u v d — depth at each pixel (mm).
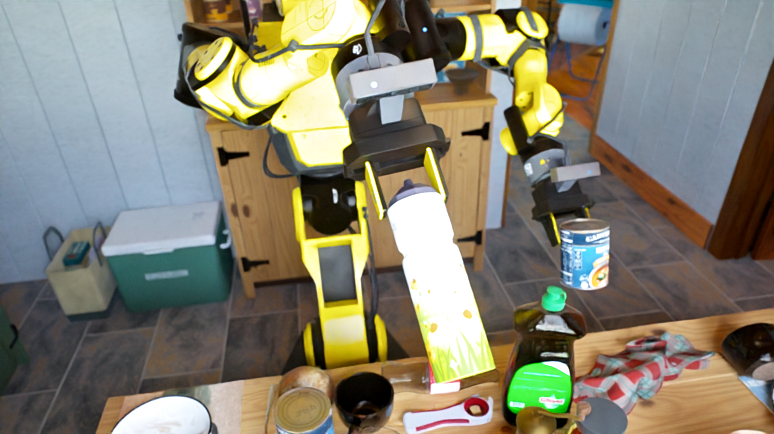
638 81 3024
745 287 2382
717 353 1032
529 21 1195
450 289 547
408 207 572
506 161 2688
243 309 2403
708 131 2531
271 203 2226
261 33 1072
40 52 2121
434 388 950
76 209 2494
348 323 1304
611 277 2484
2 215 2459
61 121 2273
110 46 2146
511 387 867
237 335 2261
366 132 609
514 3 2279
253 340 2232
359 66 622
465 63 2376
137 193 2496
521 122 1082
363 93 550
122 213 2462
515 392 869
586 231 973
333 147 1152
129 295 2361
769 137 2221
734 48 2322
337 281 1346
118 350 2213
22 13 2041
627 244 2704
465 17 1155
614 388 919
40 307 2474
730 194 2433
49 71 2163
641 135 3056
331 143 1144
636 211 2969
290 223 2289
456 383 952
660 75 2829
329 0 641
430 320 547
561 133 3939
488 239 2795
